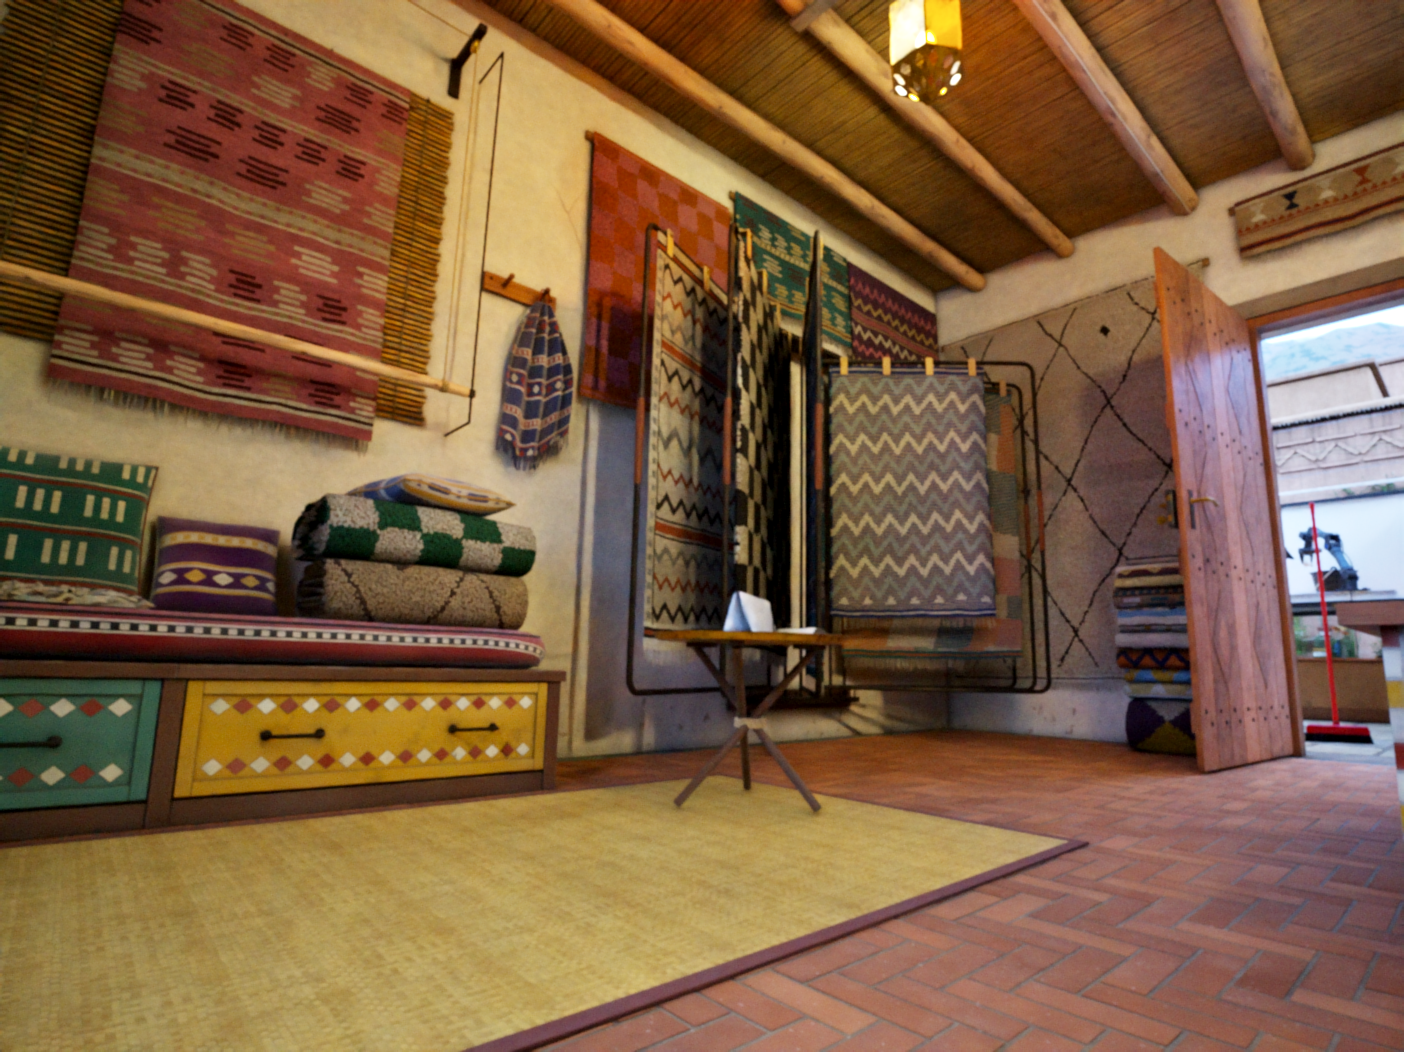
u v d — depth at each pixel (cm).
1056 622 401.4
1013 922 104.2
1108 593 381.5
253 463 212.3
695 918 101.9
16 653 134.1
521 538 218.7
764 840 148.4
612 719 285.5
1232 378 325.8
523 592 214.1
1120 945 95.8
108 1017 68.2
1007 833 158.8
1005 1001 79.0
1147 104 324.8
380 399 239.0
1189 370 293.9
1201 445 292.2
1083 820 176.7
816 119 340.8
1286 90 301.6
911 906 108.7
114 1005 70.6
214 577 188.0
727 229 355.5
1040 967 88.3
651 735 297.1
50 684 135.4
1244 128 335.1
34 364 181.1
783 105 333.6
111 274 189.4
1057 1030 72.6
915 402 374.5
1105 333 402.0
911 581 359.2
